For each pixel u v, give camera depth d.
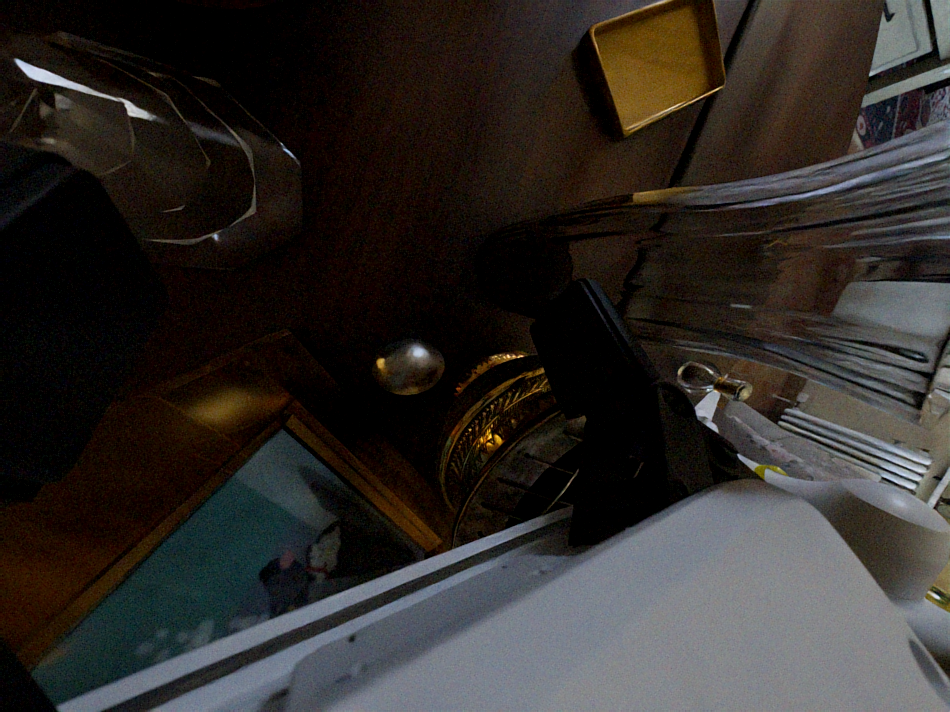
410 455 0.223
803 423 1.965
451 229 0.189
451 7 0.157
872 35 0.332
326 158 0.152
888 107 1.725
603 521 0.061
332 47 0.141
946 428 1.595
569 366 0.080
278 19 0.131
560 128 0.202
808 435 1.926
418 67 0.158
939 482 1.567
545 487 0.201
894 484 1.608
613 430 0.071
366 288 0.177
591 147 0.217
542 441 0.098
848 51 0.321
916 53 1.330
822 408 2.033
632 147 0.232
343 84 0.147
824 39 0.297
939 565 0.322
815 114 0.327
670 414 0.060
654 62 0.216
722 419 1.701
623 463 0.072
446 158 0.176
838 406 1.970
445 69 0.164
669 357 0.335
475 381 0.156
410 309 0.192
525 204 0.207
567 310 0.082
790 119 0.310
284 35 0.133
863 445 1.716
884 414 1.792
